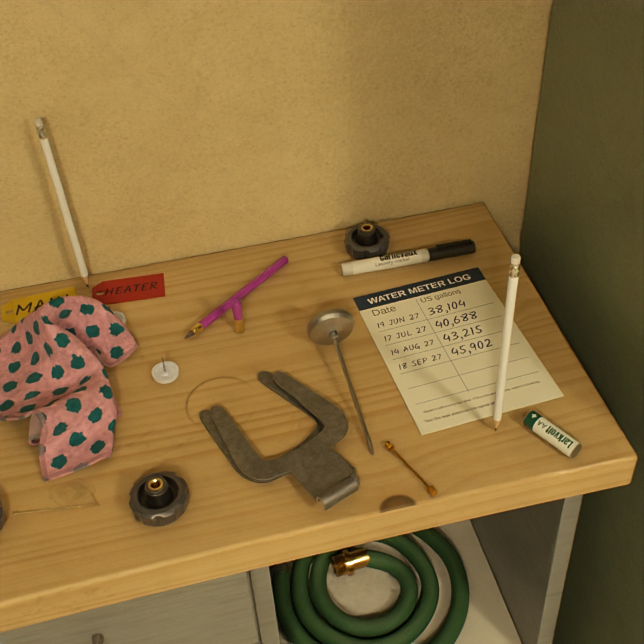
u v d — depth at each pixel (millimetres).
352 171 980
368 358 886
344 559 1189
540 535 989
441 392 851
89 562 748
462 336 899
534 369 866
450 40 907
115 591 751
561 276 992
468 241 971
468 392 850
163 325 929
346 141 954
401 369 873
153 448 823
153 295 959
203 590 825
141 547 755
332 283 961
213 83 879
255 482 793
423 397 848
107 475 805
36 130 844
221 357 895
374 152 971
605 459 795
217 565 761
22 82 839
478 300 932
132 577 745
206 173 941
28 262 964
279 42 867
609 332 907
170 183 939
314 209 1001
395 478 789
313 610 1156
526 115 985
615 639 1055
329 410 832
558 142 936
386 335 904
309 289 956
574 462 794
